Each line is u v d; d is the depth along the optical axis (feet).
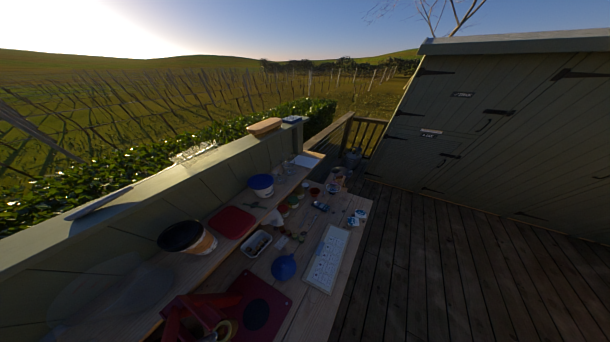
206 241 1.313
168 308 0.982
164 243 1.118
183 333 0.905
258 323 1.749
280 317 1.797
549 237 5.042
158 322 1.066
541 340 3.178
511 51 2.774
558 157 3.800
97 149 10.527
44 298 0.937
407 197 6.569
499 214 5.614
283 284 2.083
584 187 3.982
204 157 1.419
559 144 3.631
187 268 1.337
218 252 1.449
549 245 4.823
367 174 7.224
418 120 4.625
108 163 3.429
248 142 1.722
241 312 1.835
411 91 4.197
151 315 1.088
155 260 1.392
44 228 0.828
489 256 4.556
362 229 2.767
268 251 2.450
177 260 1.392
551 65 2.925
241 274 2.166
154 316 1.083
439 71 3.668
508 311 3.549
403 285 3.972
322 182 7.419
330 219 2.947
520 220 5.412
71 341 0.987
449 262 4.425
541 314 3.504
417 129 4.821
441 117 4.309
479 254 4.606
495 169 4.623
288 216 3.009
